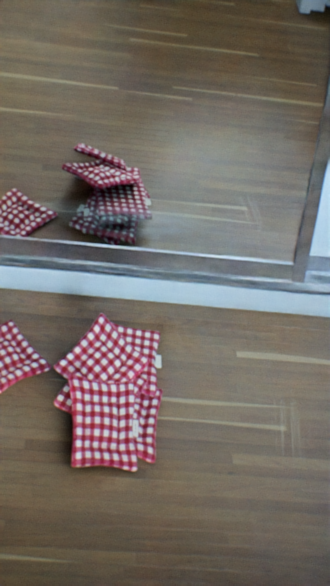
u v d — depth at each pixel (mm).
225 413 2183
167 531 1944
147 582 1859
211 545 1937
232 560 1920
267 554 1941
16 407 2108
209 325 2373
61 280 2360
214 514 1989
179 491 2016
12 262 2332
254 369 2291
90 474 2013
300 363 2328
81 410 2034
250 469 2083
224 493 2029
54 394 2148
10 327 2251
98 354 2124
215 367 2277
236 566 1912
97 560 1876
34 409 2111
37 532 1900
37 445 2045
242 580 1892
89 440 2019
